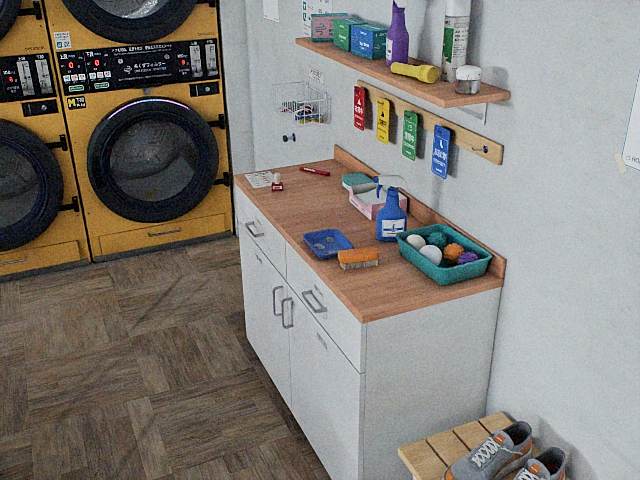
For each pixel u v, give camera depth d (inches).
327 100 106.84
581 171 59.24
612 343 59.87
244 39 138.37
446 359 74.80
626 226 55.77
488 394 80.35
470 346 75.55
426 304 69.45
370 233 82.99
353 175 96.65
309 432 91.52
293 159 127.08
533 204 66.03
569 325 64.65
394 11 74.31
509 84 65.82
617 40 52.91
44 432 99.56
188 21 132.46
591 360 62.79
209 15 133.64
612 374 60.62
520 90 64.52
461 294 70.97
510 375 75.37
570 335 64.80
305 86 114.05
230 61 139.10
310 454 94.85
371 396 72.32
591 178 58.31
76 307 130.70
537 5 60.21
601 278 59.55
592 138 57.30
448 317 72.09
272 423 100.64
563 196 61.94
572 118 58.98
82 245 143.40
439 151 76.99
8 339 121.26
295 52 115.58
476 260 71.45
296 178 100.09
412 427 77.32
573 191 60.63
